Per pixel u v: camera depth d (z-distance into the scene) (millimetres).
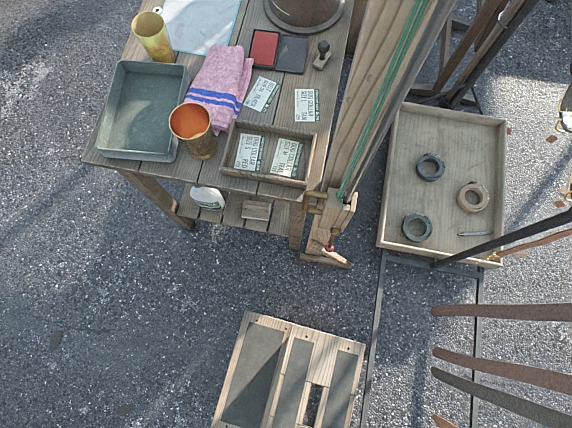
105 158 868
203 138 771
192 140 758
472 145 1586
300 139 878
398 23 334
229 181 853
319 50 892
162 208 1311
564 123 955
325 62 930
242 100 908
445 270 1447
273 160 861
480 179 1542
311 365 1056
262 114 904
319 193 687
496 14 1341
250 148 869
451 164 1561
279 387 1039
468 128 1610
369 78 412
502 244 972
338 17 974
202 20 982
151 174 861
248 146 871
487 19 1330
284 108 909
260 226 1358
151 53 884
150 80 924
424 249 1398
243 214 1345
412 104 1577
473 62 1374
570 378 666
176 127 800
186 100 875
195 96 880
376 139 448
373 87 426
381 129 424
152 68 909
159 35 837
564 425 658
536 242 929
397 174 1547
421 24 330
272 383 1243
